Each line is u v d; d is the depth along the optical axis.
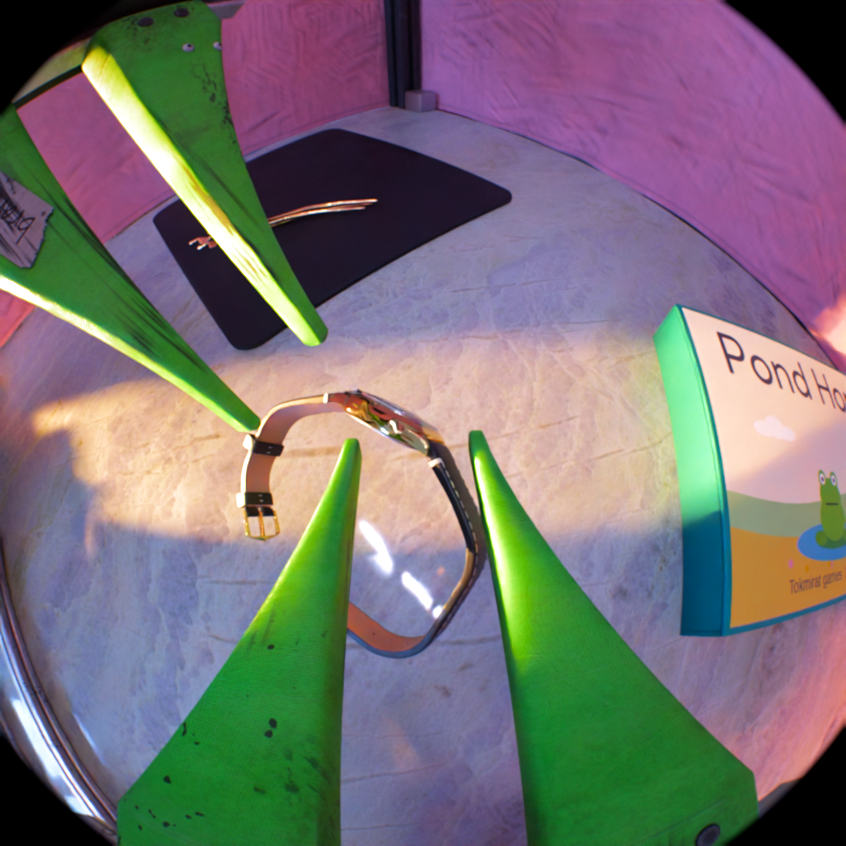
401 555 0.175
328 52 0.339
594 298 0.253
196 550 0.173
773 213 0.218
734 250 0.294
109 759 0.099
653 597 0.159
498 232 0.288
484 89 0.384
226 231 0.066
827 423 0.159
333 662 0.051
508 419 0.208
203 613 0.158
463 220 0.290
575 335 0.236
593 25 0.205
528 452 0.198
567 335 0.236
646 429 0.204
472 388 0.217
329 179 0.335
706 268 0.285
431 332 0.236
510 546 0.066
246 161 0.395
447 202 0.305
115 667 0.135
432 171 0.337
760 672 0.124
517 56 0.308
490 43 0.309
